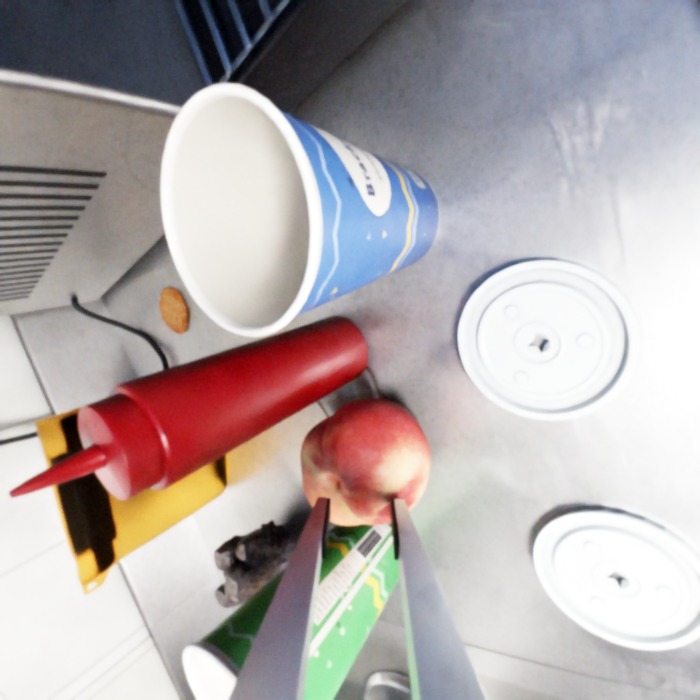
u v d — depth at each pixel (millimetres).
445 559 305
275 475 413
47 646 427
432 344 259
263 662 129
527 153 198
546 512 245
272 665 128
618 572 223
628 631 230
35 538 443
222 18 256
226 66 218
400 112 230
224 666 201
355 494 227
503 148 203
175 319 435
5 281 356
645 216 177
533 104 191
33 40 169
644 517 209
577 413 210
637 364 194
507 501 259
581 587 238
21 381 468
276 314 176
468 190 219
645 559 212
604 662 249
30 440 461
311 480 254
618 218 183
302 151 119
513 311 216
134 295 487
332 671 228
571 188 191
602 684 253
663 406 193
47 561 446
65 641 440
